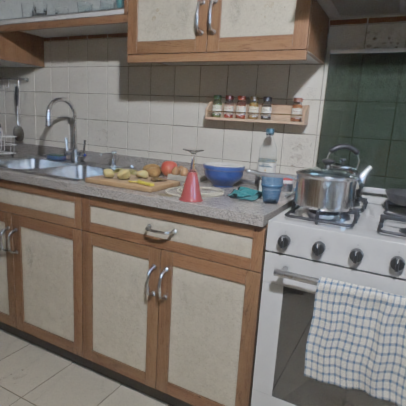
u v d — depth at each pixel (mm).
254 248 1280
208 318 1415
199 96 1951
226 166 1821
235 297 1349
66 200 1662
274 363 1286
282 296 1237
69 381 1747
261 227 1258
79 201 1618
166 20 1614
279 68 1743
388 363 1051
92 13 1777
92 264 1647
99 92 2240
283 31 1402
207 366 1451
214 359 1431
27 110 2541
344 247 1128
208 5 1512
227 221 1311
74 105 2345
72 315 1758
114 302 1623
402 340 1029
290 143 1772
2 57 2155
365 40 1569
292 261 1202
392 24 1515
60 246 1724
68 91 2350
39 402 1611
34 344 2008
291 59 1402
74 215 1654
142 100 2111
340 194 1186
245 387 1380
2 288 1974
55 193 1678
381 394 1075
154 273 1492
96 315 1685
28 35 2276
